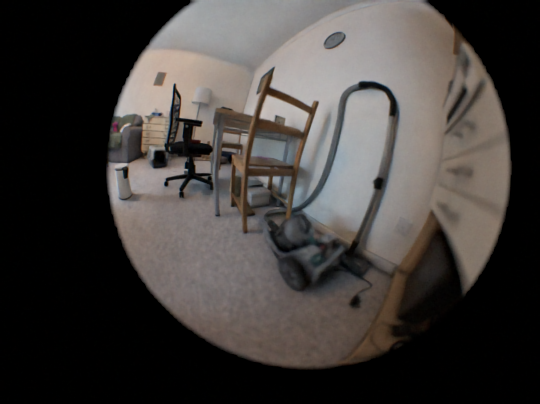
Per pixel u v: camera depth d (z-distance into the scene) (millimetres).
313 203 913
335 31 761
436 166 381
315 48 953
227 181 1375
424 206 411
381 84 526
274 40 1324
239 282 322
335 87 796
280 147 1257
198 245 402
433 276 148
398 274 373
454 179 192
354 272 473
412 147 470
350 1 463
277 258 496
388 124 515
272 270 445
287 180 1150
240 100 2432
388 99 543
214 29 764
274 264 486
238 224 708
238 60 1832
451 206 172
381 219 563
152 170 785
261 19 829
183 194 703
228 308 184
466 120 107
